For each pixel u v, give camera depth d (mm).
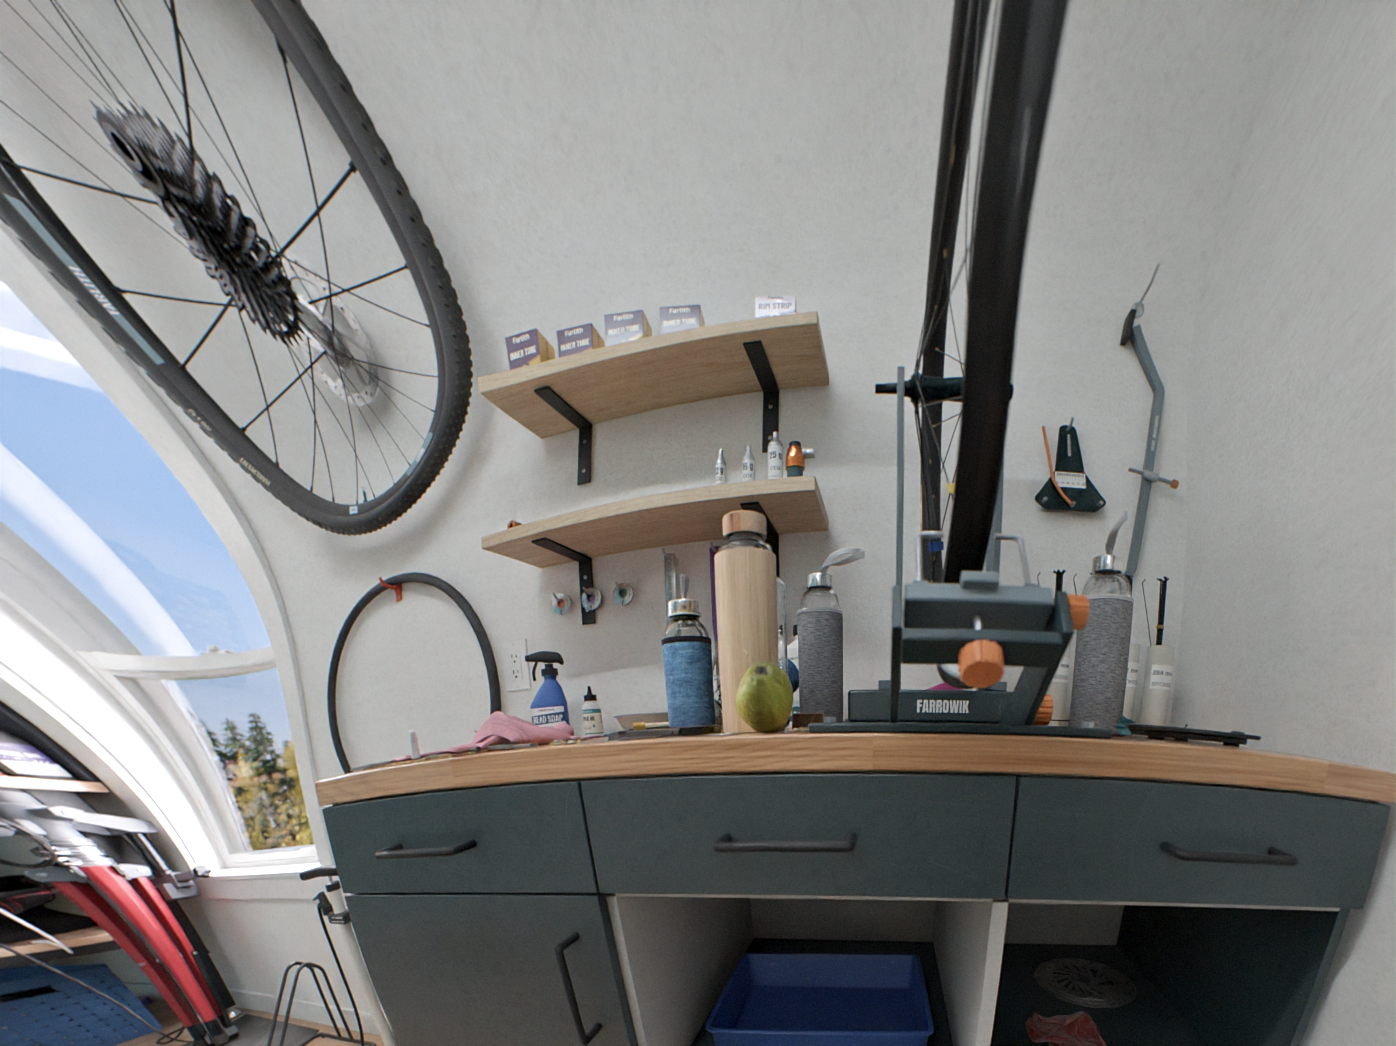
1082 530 829
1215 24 554
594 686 1000
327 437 773
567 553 828
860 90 574
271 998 1462
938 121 577
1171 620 878
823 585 690
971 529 392
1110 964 1035
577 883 528
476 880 535
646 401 730
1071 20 554
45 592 1052
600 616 942
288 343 726
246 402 764
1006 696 612
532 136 613
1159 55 559
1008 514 830
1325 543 484
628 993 603
